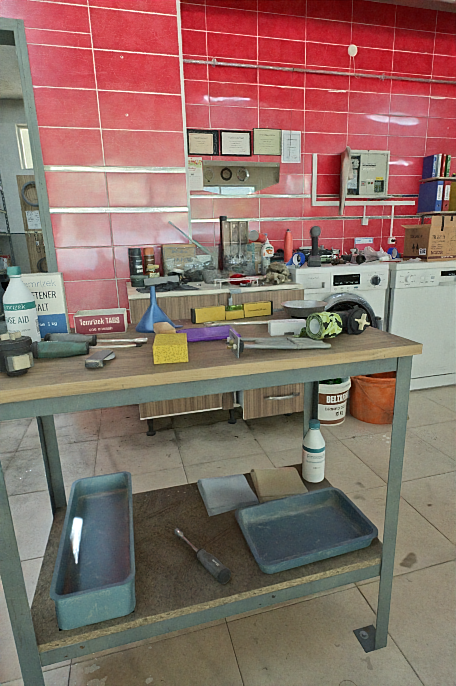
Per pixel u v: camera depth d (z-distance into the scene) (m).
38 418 1.049
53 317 0.929
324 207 4.365
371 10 4.001
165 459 1.903
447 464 1.792
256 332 0.936
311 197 4.297
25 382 0.641
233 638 1.040
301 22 3.858
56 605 0.763
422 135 4.463
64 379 0.650
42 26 2.141
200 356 0.756
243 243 2.547
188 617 0.825
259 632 1.053
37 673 0.759
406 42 4.169
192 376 0.685
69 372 0.685
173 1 2.269
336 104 4.133
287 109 4.018
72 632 0.773
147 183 2.462
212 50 3.715
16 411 0.637
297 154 4.145
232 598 0.844
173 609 0.815
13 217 6.736
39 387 0.623
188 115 3.793
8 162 6.531
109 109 2.314
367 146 4.328
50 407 0.650
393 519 0.907
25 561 1.314
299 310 1.047
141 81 2.323
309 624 1.071
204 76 3.749
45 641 0.757
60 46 2.183
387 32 4.093
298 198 4.265
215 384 0.716
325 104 4.103
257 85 3.890
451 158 4.625
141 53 2.290
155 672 0.963
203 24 3.645
